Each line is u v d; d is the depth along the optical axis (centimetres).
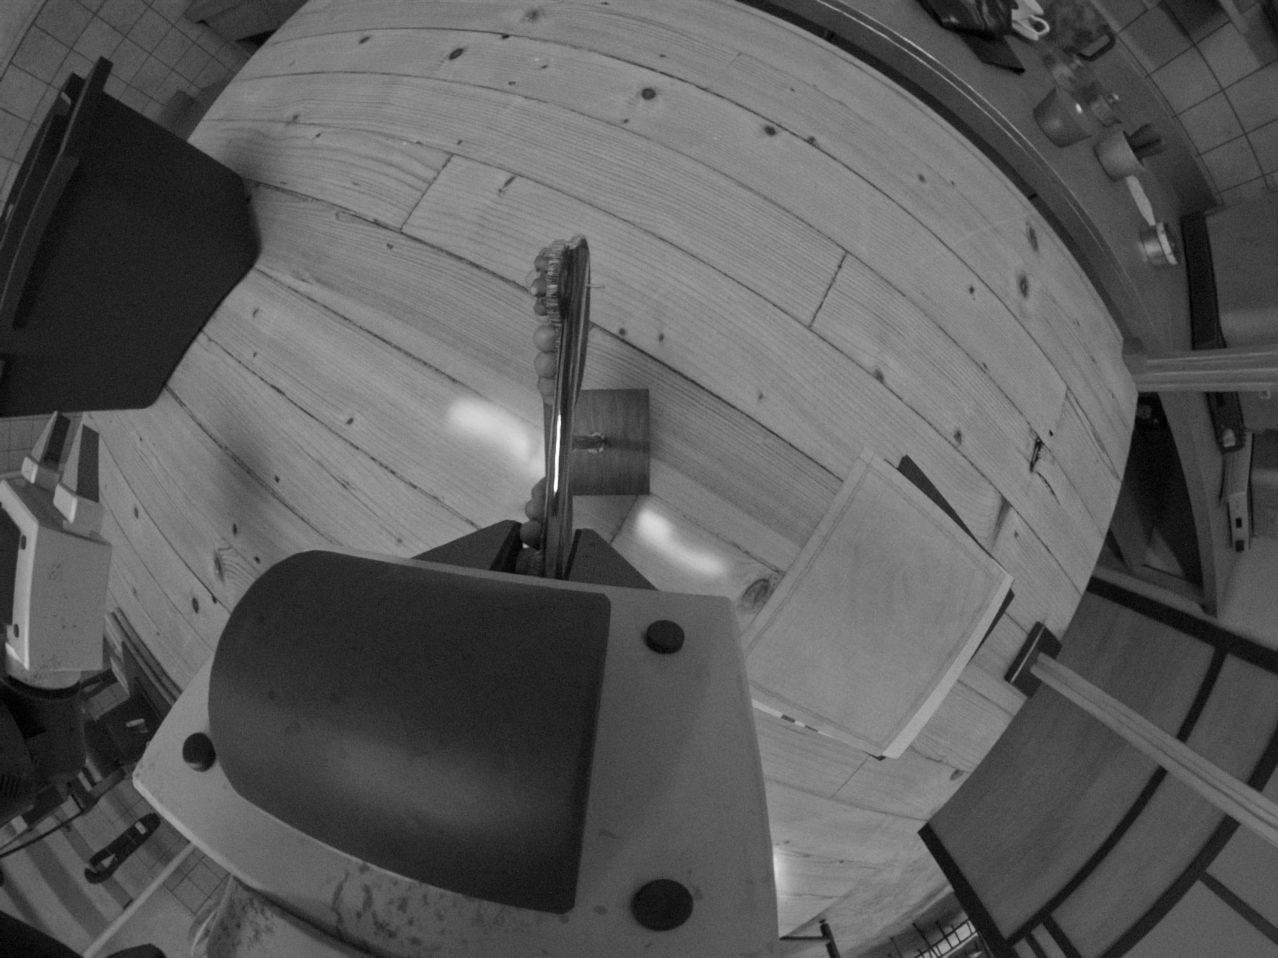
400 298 23.4
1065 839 40.1
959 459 23.4
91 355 13.4
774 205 22.0
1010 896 42.7
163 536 26.5
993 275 21.5
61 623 6.2
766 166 21.6
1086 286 20.5
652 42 20.2
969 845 71.5
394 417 24.4
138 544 26.9
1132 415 21.6
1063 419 22.5
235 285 23.4
